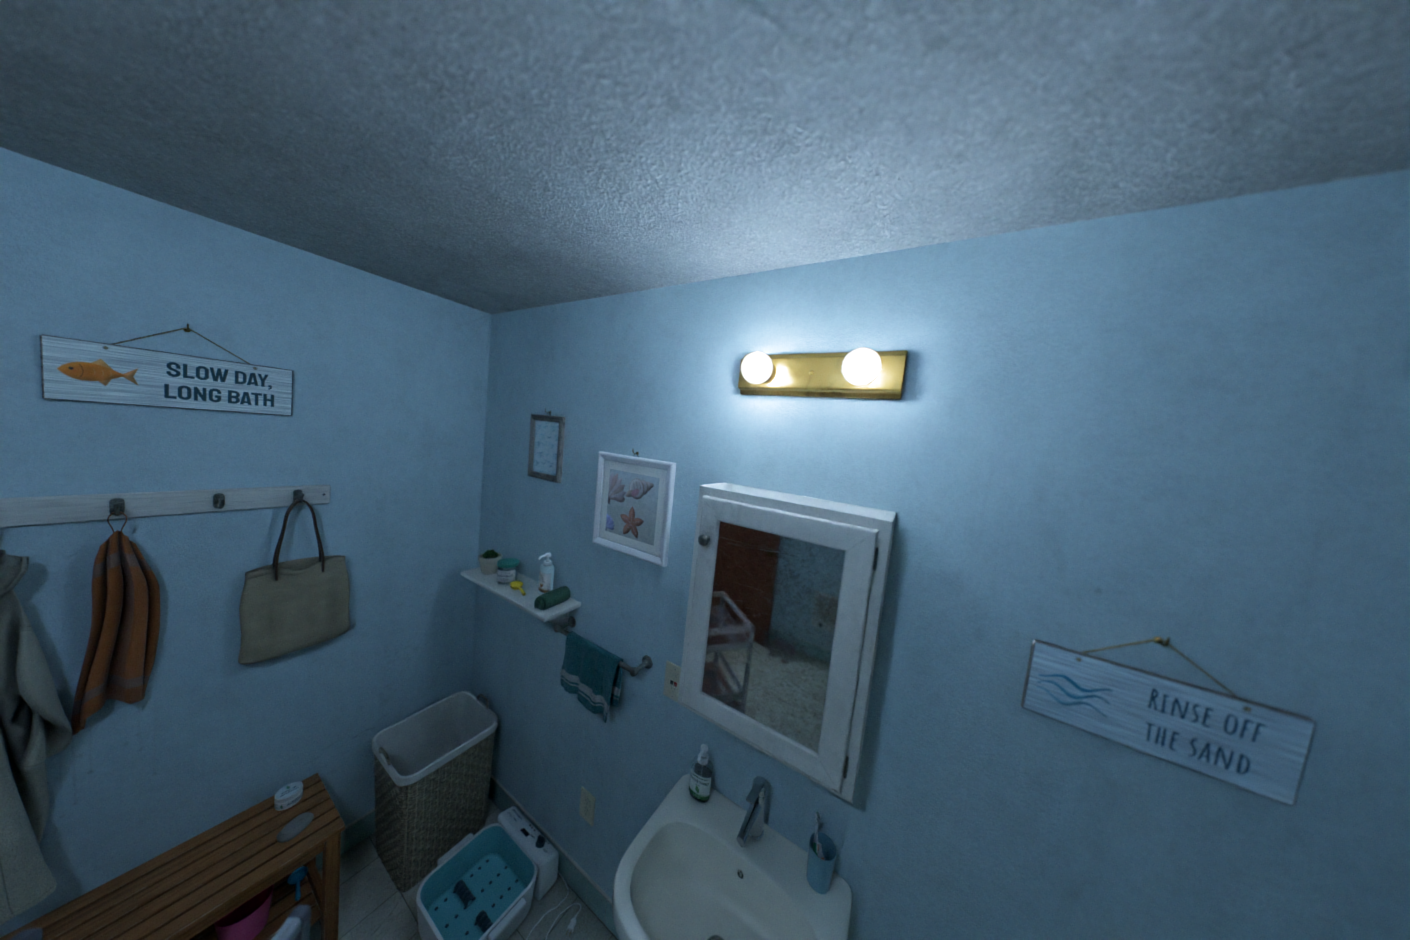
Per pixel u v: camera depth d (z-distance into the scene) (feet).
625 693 4.430
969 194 2.182
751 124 1.859
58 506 3.064
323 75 1.835
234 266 3.698
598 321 4.593
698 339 3.818
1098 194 2.079
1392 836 1.772
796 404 3.283
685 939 2.936
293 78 1.870
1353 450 1.815
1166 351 2.131
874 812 2.986
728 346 3.635
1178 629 2.120
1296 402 1.900
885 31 1.390
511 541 5.656
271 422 4.039
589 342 4.683
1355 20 1.217
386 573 5.117
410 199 2.853
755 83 1.644
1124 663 2.236
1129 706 2.192
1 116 2.390
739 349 3.572
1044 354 2.409
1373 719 1.795
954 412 2.669
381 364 4.782
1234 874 2.025
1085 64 1.431
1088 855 2.330
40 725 2.927
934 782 2.764
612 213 2.757
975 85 1.553
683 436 3.934
